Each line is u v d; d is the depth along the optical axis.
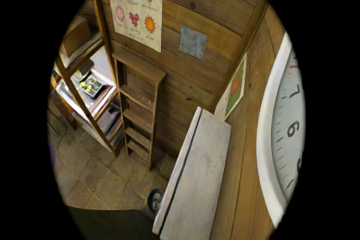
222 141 0.360
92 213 0.411
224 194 0.272
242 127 0.310
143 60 0.911
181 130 1.315
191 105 0.988
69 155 1.676
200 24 0.577
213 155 0.337
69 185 1.497
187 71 0.797
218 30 0.555
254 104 0.286
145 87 1.132
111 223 0.473
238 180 0.236
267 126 0.153
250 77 0.373
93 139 1.859
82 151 1.746
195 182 0.298
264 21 0.382
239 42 0.542
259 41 0.385
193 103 0.962
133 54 0.929
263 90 0.261
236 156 0.286
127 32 0.811
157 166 1.853
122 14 0.730
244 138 0.280
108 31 0.888
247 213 0.172
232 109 0.439
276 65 0.162
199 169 0.314
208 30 0.578
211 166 0.322
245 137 0.276
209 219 0.266
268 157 0.130
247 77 0.401
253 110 0.281
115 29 0.837
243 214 0.180
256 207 0.158
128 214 0.884
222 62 0.648
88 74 1.275
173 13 0.601
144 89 1.160
